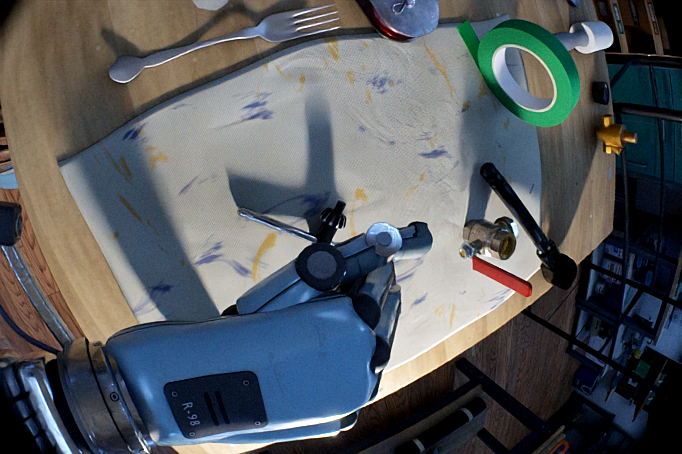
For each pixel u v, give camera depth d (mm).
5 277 833
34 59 193
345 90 310
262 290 150
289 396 134
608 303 2445
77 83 219
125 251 267
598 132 476
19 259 101
